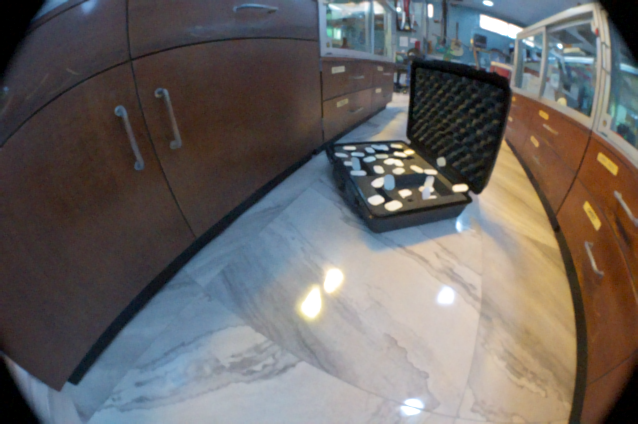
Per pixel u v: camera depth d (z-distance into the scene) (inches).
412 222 21.73
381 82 50.59
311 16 19.95
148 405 8.17
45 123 3.70
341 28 51.14
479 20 108.66
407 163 28.85
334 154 30.74
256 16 14.12
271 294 17.30
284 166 27.29
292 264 19.74
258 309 16.18
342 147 33.31
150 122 11.08
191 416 8.63
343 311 15.96
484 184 19.88
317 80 26.74
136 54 7.66
